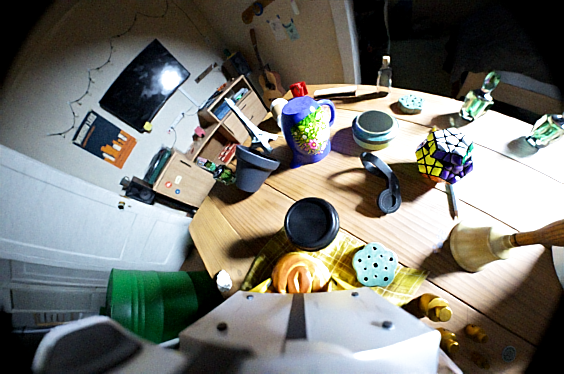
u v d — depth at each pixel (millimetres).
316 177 275
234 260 291
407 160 195
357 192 224
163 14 591
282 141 369
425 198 161
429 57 906
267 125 440
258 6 626
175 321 606
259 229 292
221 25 911
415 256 143
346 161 256
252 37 928
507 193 81
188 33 858
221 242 331
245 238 300
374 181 215
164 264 1303
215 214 385
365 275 156
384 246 172
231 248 308
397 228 171
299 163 301
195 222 425
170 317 590
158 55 775
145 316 470
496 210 89
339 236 210
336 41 696
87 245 612
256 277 248
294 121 207
